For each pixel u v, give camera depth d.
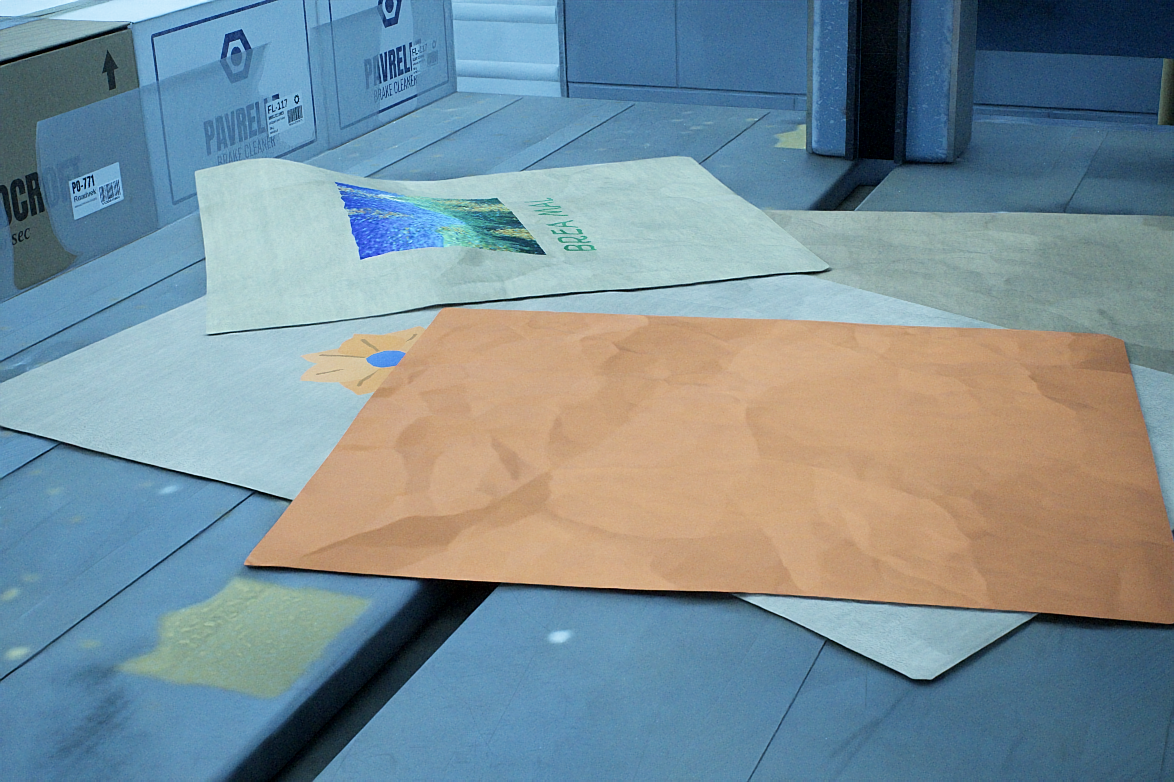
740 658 0.402
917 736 0.370
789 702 0.383
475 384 0.557
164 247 0.733
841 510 0.466
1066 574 0.428
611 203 0.761
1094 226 0.706
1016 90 2.564
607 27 2.788
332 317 0.626
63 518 0.486
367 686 0.419
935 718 0.376
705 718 0.379
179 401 0.558
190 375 0.580
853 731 0.372
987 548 0.443
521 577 0.440
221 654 0.412
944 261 0.671
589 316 0.614
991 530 0.453
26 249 1.844
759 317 0.612
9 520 0.486
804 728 0.374
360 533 0.465
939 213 0.731
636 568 0.440
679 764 0.362
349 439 0.522
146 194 2.026
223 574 0.451
